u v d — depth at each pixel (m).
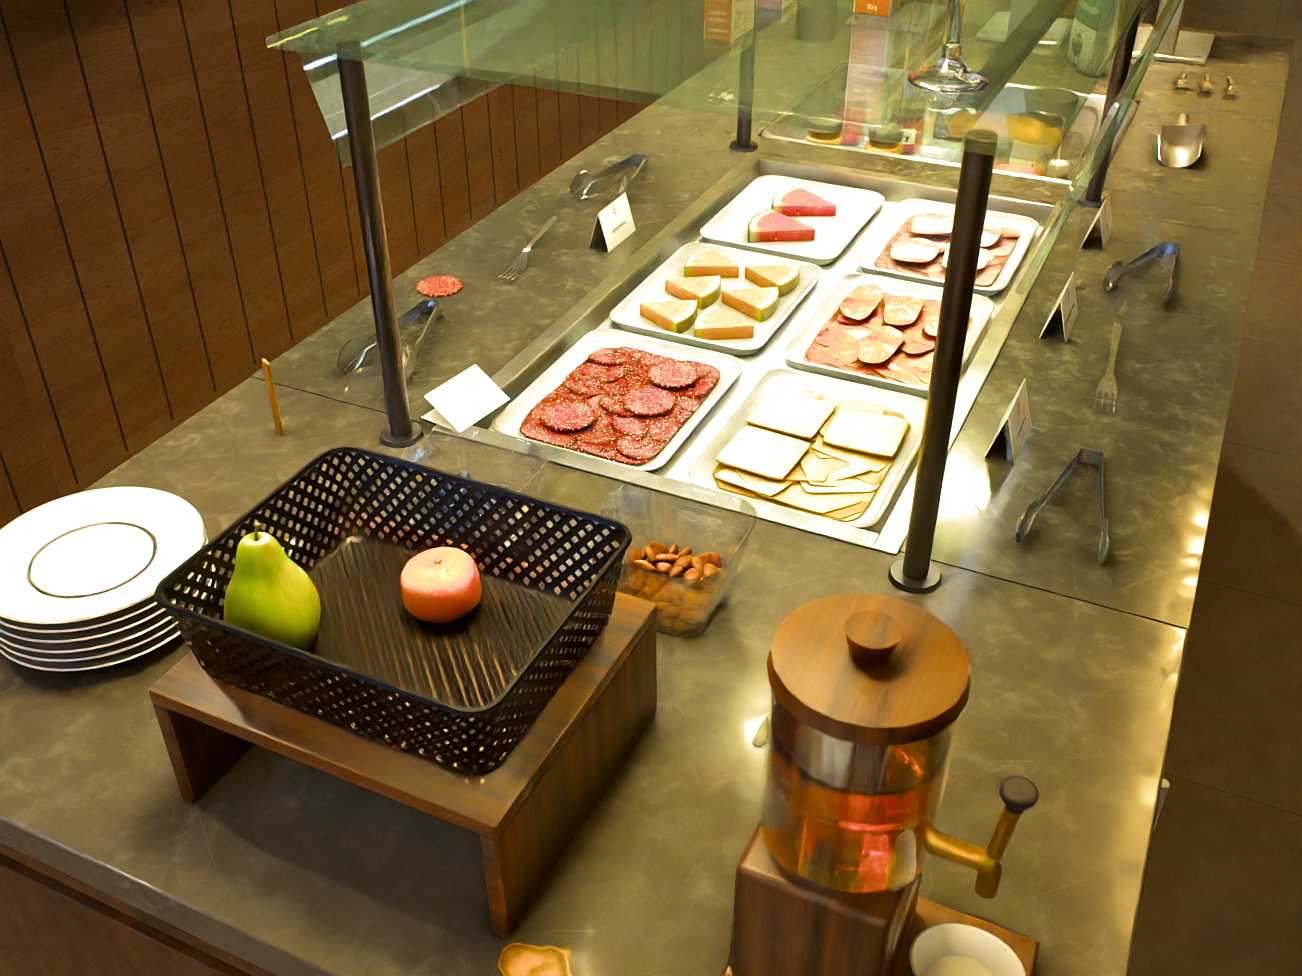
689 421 1.501
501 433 1.423
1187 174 2.087
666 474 1.420
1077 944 0.875
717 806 0.978
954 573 1.216
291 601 0.908
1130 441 1.410
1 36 2.352
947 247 1.895
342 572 1.025
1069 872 0.925
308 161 3.228
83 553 1.141
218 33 2.842
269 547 0.896
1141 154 2.166
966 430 1.430
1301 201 4.374
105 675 1.102
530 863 0.883
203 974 0.962
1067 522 1.284
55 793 0.991
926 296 1.770
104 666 1.112
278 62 3.040
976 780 0.999
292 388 1.515
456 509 1.010
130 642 1.094
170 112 2.770
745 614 1.167
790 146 2.205
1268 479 2.962
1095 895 0.909
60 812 0.975
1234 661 2.445
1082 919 0.892
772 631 1.147
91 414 2.776
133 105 2.673
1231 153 2.168
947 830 0.958
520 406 1.518
